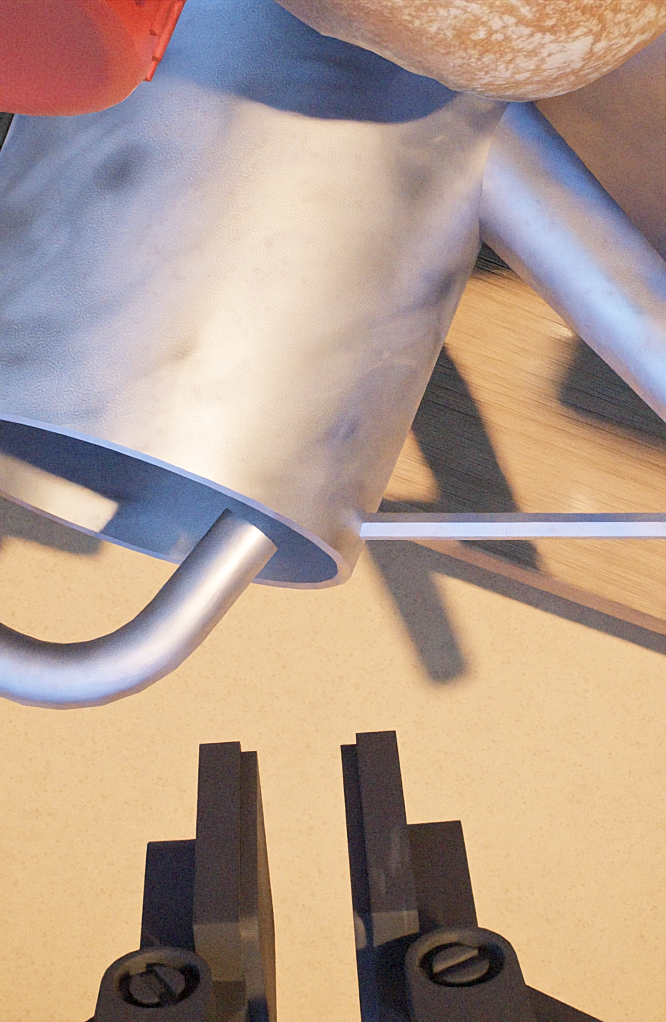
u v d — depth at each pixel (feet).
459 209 1.401
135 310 1.280
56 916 1.900
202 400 1.276
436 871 0.754
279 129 1.310
